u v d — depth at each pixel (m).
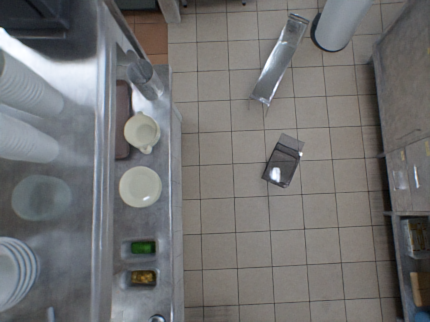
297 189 2.037
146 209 1.070
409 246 1.761
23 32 0.676
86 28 0.682
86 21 0.684
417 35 1.576
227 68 2.166
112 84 0.706
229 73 2.161
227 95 2.136
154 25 2.216
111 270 0.656
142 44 2.194
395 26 1.779
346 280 1.950
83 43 0.676
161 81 1.142
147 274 0.999
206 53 2.184
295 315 1.918
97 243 0.612
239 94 2.137
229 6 2.240
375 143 2.086
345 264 1.965
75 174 0.632
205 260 1.968
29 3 0.609
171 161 1.120
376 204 2.023
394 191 1.811
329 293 1.938
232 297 1.934
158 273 0.975
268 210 2.017
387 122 1.871
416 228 1.787
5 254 0.557
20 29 0.677
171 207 1.086
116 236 1.056
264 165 2.061
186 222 2.004
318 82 2.152
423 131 1.518
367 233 1.995
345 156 2.072
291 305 1.927
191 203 2.022
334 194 2.033
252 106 2.124
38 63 0.669
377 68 1.966
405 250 1.780
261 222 2.005
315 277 1.953
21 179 0.631
